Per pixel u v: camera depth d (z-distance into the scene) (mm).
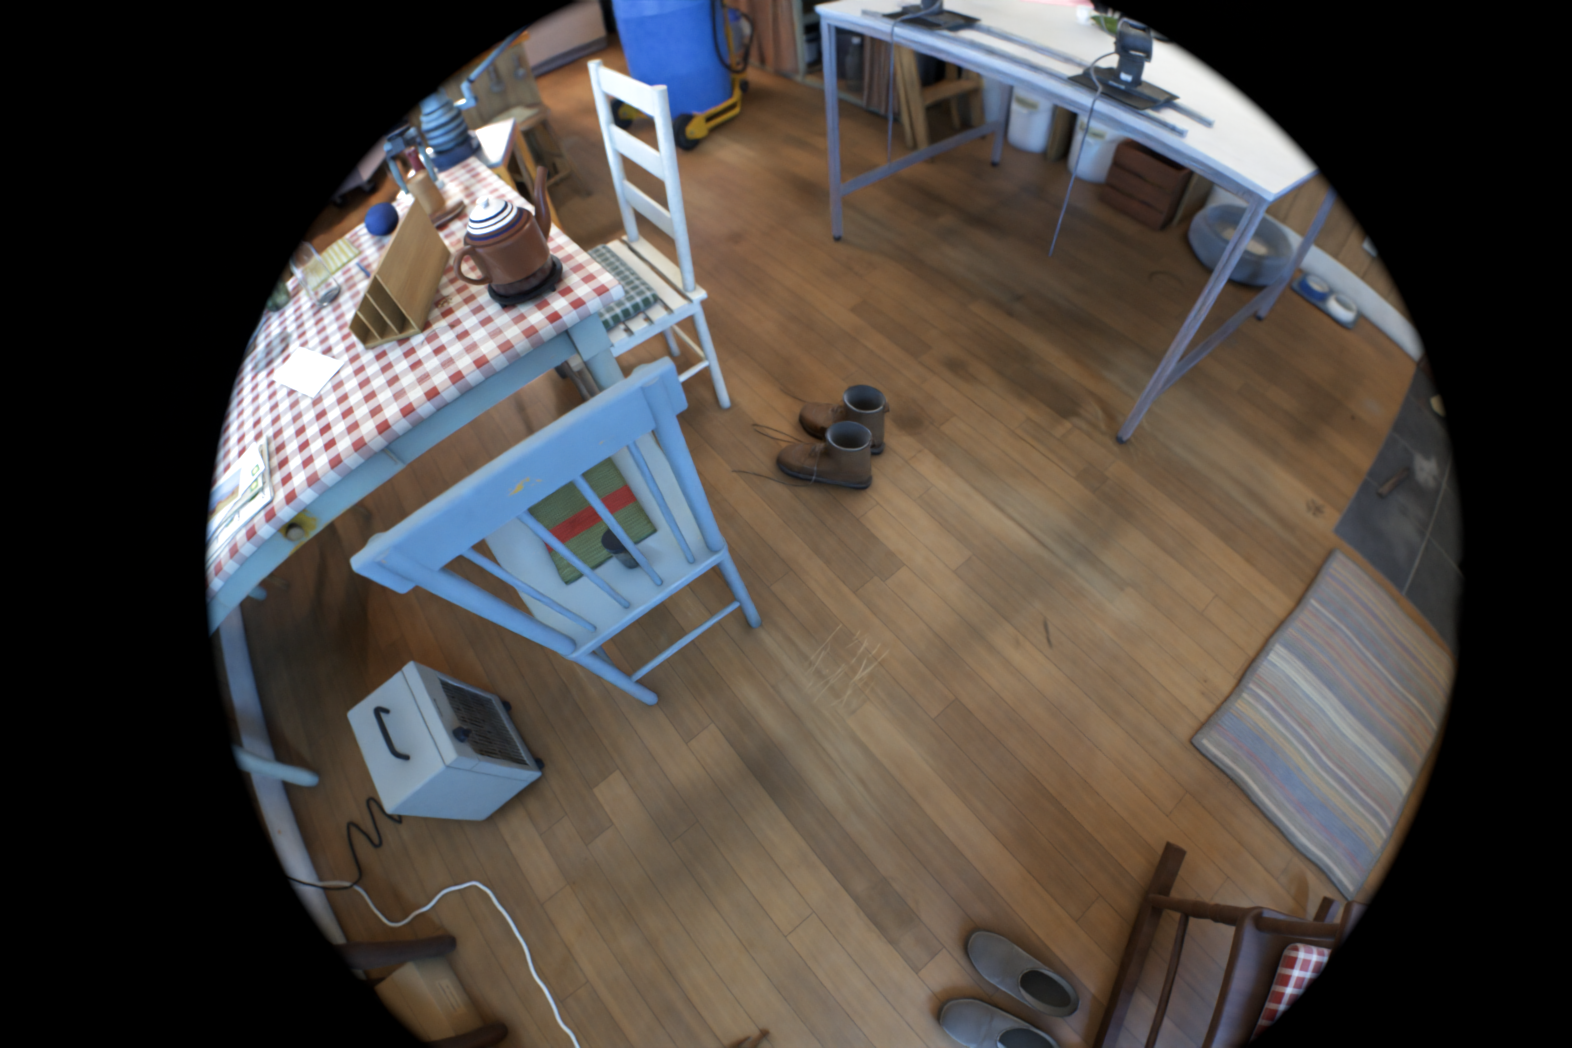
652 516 1090
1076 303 1959
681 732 1344
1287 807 1182
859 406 1615
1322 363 1813
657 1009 1079
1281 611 1409
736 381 1843
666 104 997
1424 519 1508
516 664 1436
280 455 833
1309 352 1838
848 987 1091
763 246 2173
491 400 1003
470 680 1420
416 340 931
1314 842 1140
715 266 2128
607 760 1320
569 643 950
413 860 1218
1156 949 1085
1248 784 1214
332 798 1282
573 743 1340
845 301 1998
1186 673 1352
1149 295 1975
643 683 1402
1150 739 1286
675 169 1117
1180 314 1927
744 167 2475
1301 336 1876
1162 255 2087
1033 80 1128
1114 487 1602
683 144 2525
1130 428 1601
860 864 1200
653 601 1014
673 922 1158
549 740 1345
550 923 1158
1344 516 1524
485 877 1202
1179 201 2095
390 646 1471
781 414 1772
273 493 793
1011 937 1119
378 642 1478
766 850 1220
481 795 1151
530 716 1373
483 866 1214
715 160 2523
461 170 1239
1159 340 1866
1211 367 1805
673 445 711
